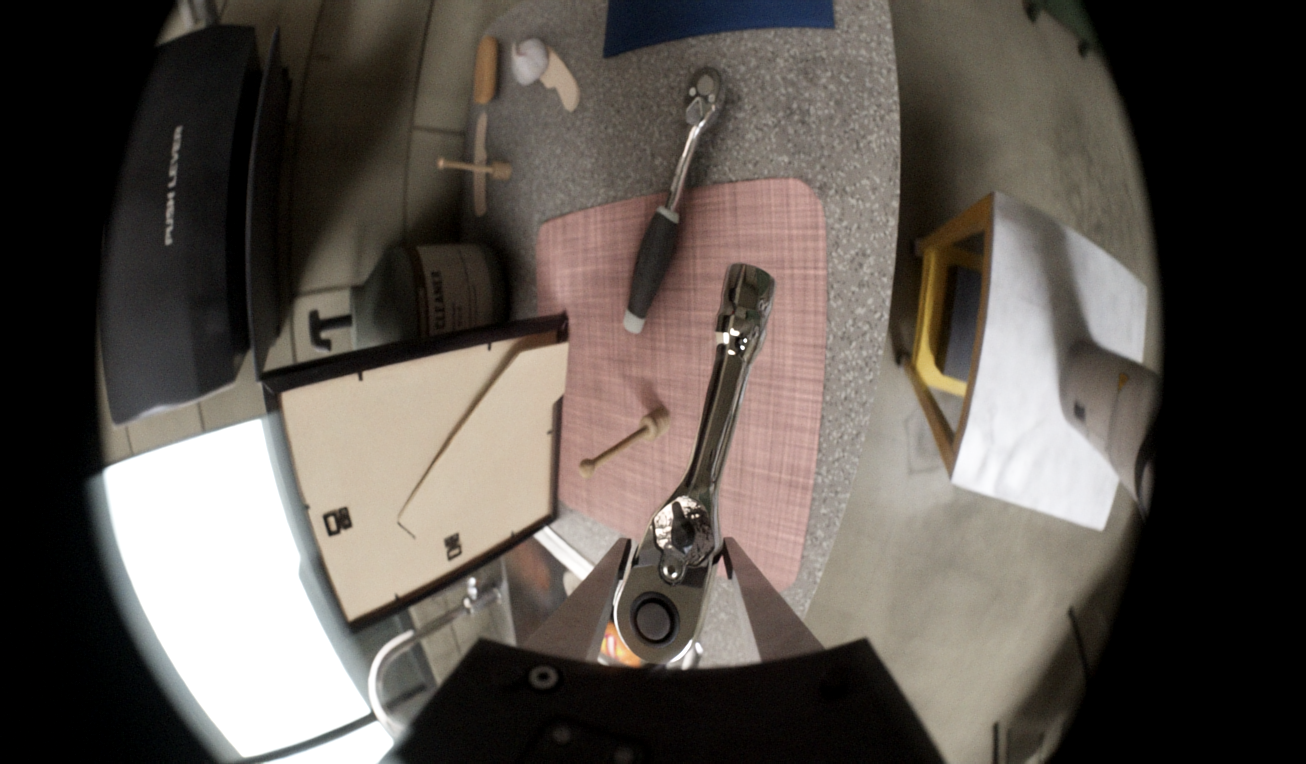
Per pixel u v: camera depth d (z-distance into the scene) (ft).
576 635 0.313
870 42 0.555
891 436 2.928
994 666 1.673
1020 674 1.246
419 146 1.491
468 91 1.628
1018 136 1.468
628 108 1.025
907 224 2.594
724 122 0.845
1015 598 1.661
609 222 1.123
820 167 0.712
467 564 1.140
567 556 1.510
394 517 0.866
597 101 1.097
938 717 2.162
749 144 0.814
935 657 2.401
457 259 1.357
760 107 0.777
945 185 2.239
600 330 1.203
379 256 1.450
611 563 0.481
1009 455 0.754
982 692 1.708
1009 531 1.878
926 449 2.666
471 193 1.681
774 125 0.764
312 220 1.101
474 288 1.381
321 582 0.631
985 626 1.936
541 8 1.218
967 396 0.949
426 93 1.431
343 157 1.160
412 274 1.174
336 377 0.647
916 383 1.963
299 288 1.105
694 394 1.009
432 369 0.906
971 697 1.832
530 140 1.336
